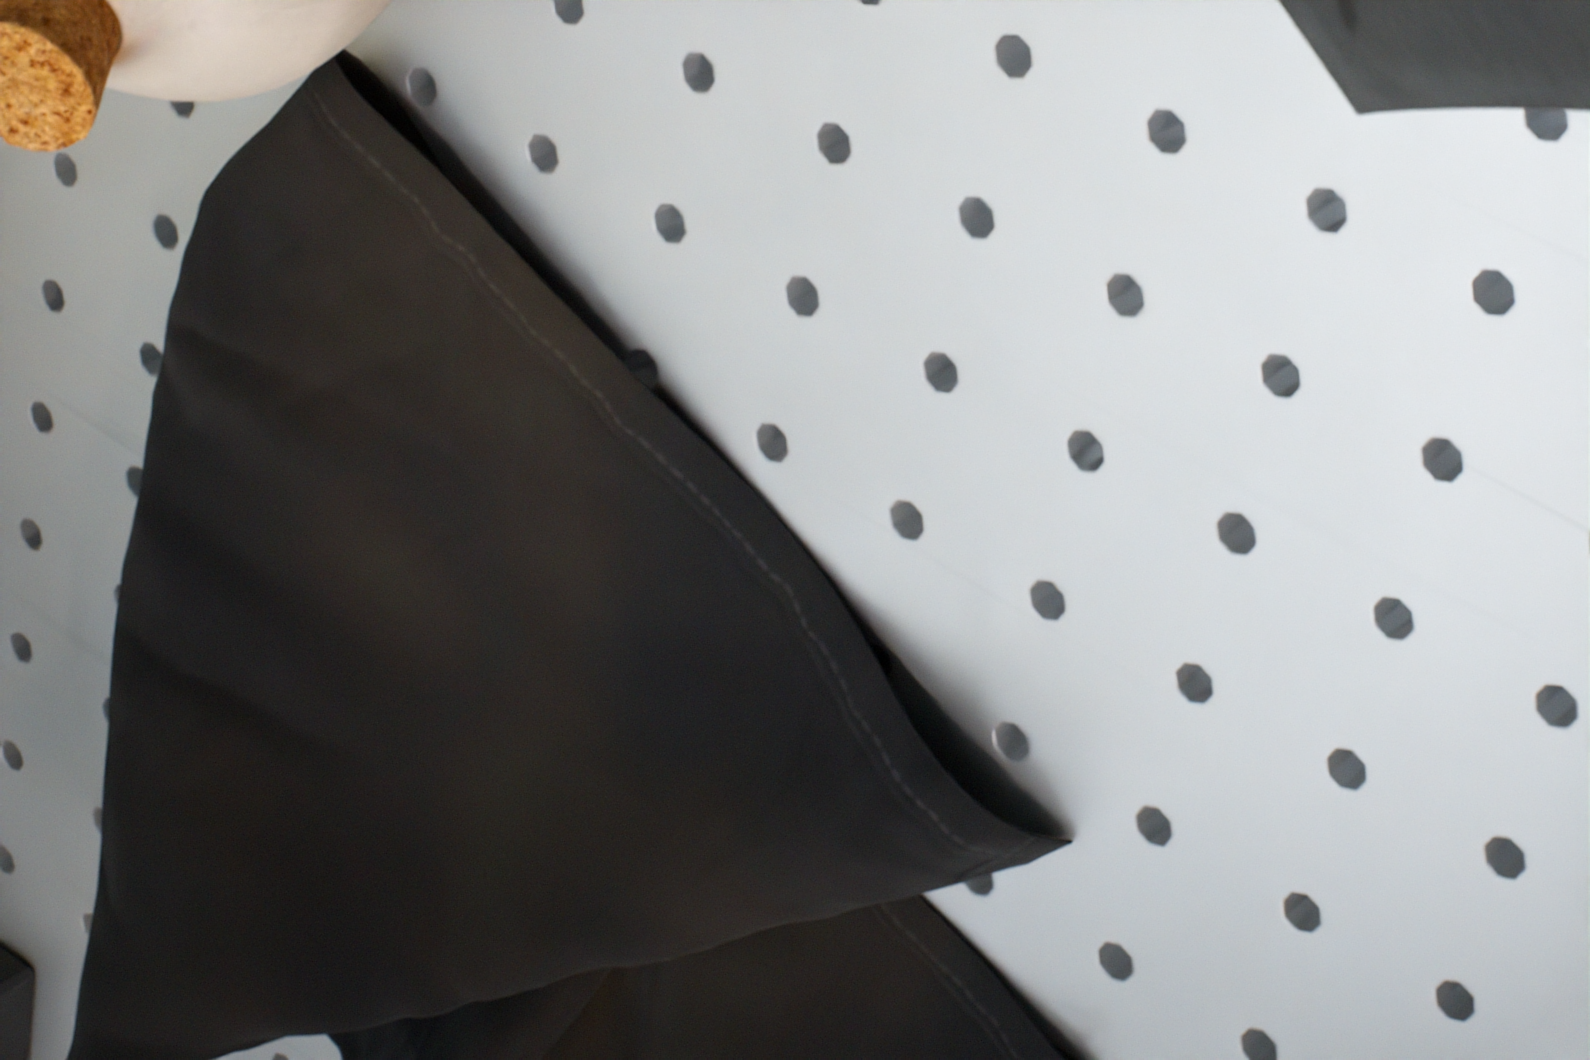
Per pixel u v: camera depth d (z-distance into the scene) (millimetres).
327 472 564
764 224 522
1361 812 487
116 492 623
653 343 540
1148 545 496
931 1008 537
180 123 589
